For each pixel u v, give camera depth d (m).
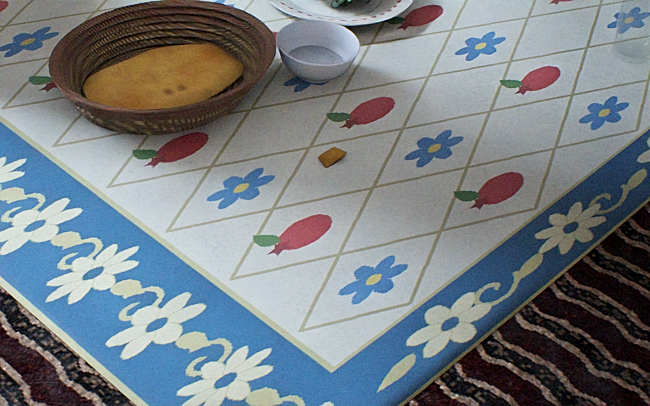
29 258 1.366
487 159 1.528
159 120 1.501
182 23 1.684
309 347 1.276
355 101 1.613
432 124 1.581
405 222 1.431
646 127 1.592
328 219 1.432
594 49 1.733
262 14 1.771
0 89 1.609
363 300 1.331
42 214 1.423
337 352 1.271
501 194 1.476
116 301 1.319
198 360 1.258
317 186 1.477
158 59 1.635
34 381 1.230
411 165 1.514
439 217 1.440
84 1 1.783
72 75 1.587
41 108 1.580
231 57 1.654
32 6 1.768
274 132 1.557
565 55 1.717
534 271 1.373
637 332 1.305
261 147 1.532
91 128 1.551
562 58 1.711
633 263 1.390
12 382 1.228
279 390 1.230
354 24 1.719
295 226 1.421
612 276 1.372
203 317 1.305
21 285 1.333
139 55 1.638
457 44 1.728
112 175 1.481
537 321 1.315
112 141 1.532
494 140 1.558
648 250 1.407
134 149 1.521
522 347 1.285
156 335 1.283
